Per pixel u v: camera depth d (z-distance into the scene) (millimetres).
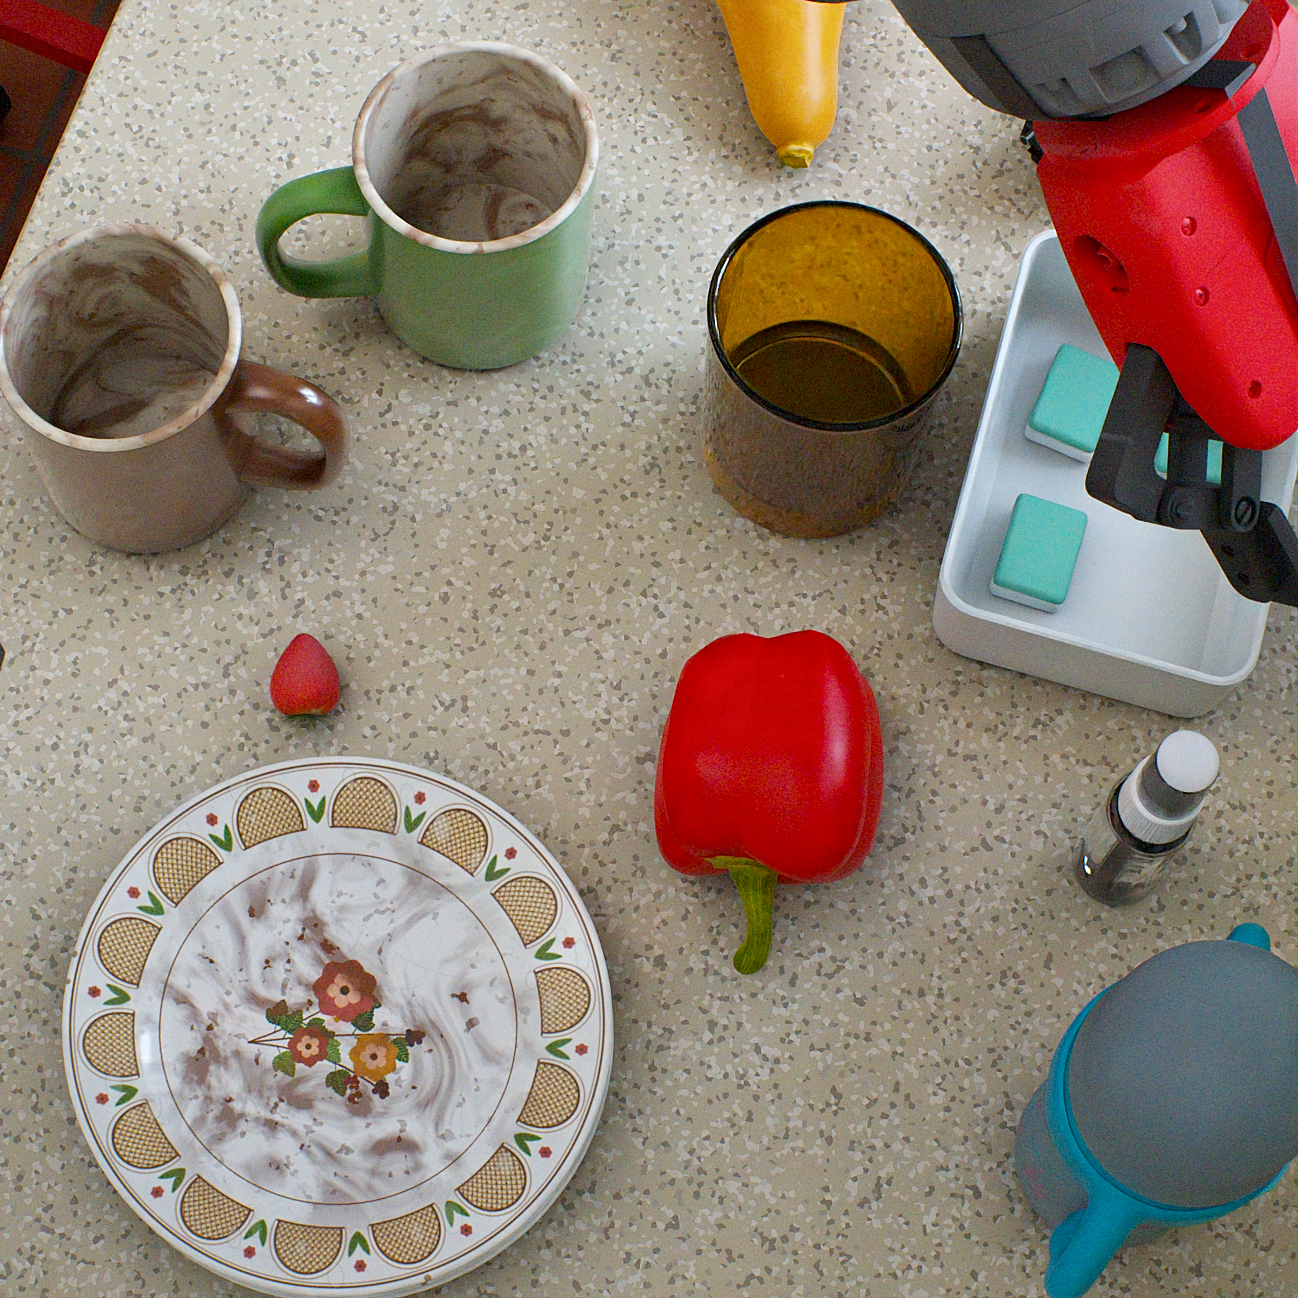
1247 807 933
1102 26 688
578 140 925
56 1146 880
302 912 887
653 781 930
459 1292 868
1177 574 957
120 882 877
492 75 930
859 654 948
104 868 913
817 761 856
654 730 936
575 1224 877
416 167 971
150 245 894
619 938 911
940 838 926
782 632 949
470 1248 841
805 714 864
